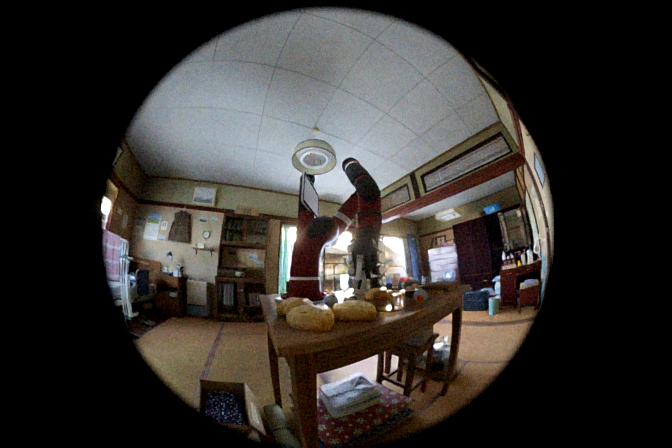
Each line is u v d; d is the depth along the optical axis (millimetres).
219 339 1268
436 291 556
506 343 548
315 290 623
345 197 3471
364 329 285
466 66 550
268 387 694
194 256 2155
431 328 646
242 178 2579
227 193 2665
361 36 614
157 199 1950
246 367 887
